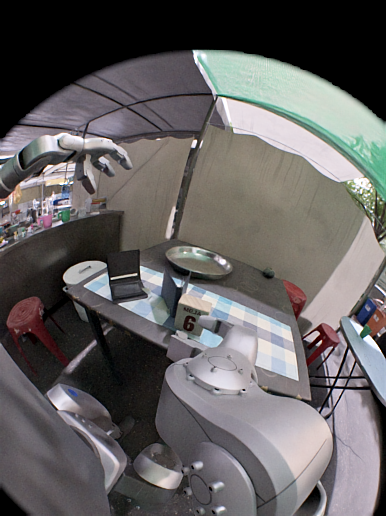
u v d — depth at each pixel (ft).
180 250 2.289
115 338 3.530
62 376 2.281
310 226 3.254
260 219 3.752
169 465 0.556
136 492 0.327
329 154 1.913
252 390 0.231
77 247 3.315
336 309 4.320
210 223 4.242
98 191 4.129
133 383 2.846
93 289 1.204
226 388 0.201
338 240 3.104
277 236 3.831
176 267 1.785
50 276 2.733
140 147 2.840
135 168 3.488
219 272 2.086
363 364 1.411
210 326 0.769
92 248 3.950
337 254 3.350
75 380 2.371
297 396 0.898
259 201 3.418
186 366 0.261
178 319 1.056
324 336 3.665
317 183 2.350
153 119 2.786
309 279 4.245
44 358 2.319
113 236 4.659
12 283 1.544
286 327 1.525
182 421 0.180
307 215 3.099
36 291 2.385
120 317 1.066
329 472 1.443
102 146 0.395
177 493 1.335
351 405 3.230
